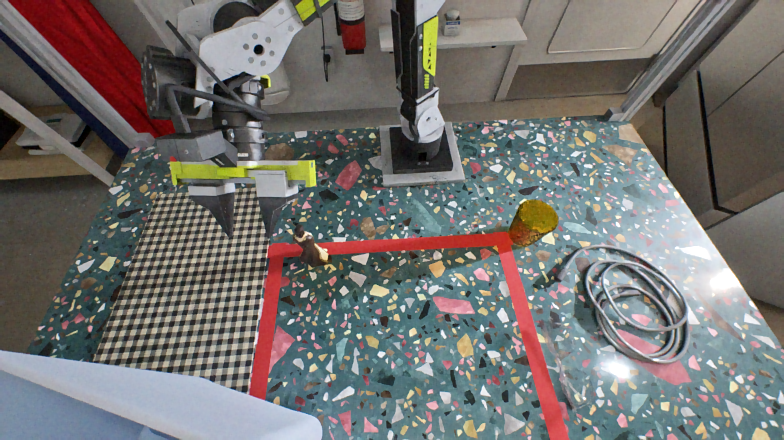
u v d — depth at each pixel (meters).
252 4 0.332
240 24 0.289
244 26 0.290
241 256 0.621
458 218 0.659
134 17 1.517
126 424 0.408
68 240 1.605
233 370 0.513
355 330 0.544
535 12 1.610
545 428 0.465
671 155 1.442
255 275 0.599
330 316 0.557
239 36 0.293
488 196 0.687
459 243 0.628
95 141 1.715
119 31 1.569
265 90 1.769
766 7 1.198
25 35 0.537
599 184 0.698
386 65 1.824
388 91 1.984
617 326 0.538
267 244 0.634
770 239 1.097
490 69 1.890
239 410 0.329
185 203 0.692
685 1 1.608
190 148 0.278
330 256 0.619
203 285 0.591
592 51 1.824
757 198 0.996
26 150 1.690
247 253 0.624
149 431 0.433
